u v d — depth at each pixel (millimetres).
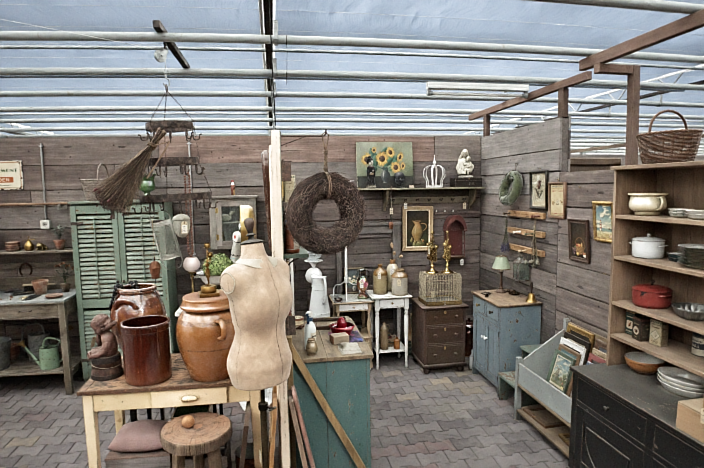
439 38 3632
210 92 4270
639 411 2320
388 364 5023
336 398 2750
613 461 2547
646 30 3416
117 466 2728
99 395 2619
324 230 2395
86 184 4527
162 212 4426
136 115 6993
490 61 4293
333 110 5272
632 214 2801
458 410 3944
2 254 4417
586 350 3426
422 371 4815
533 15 3141
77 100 5757
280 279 2254
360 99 6062
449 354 4732
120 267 4413
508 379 3956
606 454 2604
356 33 3493
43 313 4211
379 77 3694
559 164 3842
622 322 2870
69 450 3369
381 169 5083
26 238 4624
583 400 2793
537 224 4200
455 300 4877
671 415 2228
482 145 5255
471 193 5241
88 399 2606
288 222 2327
